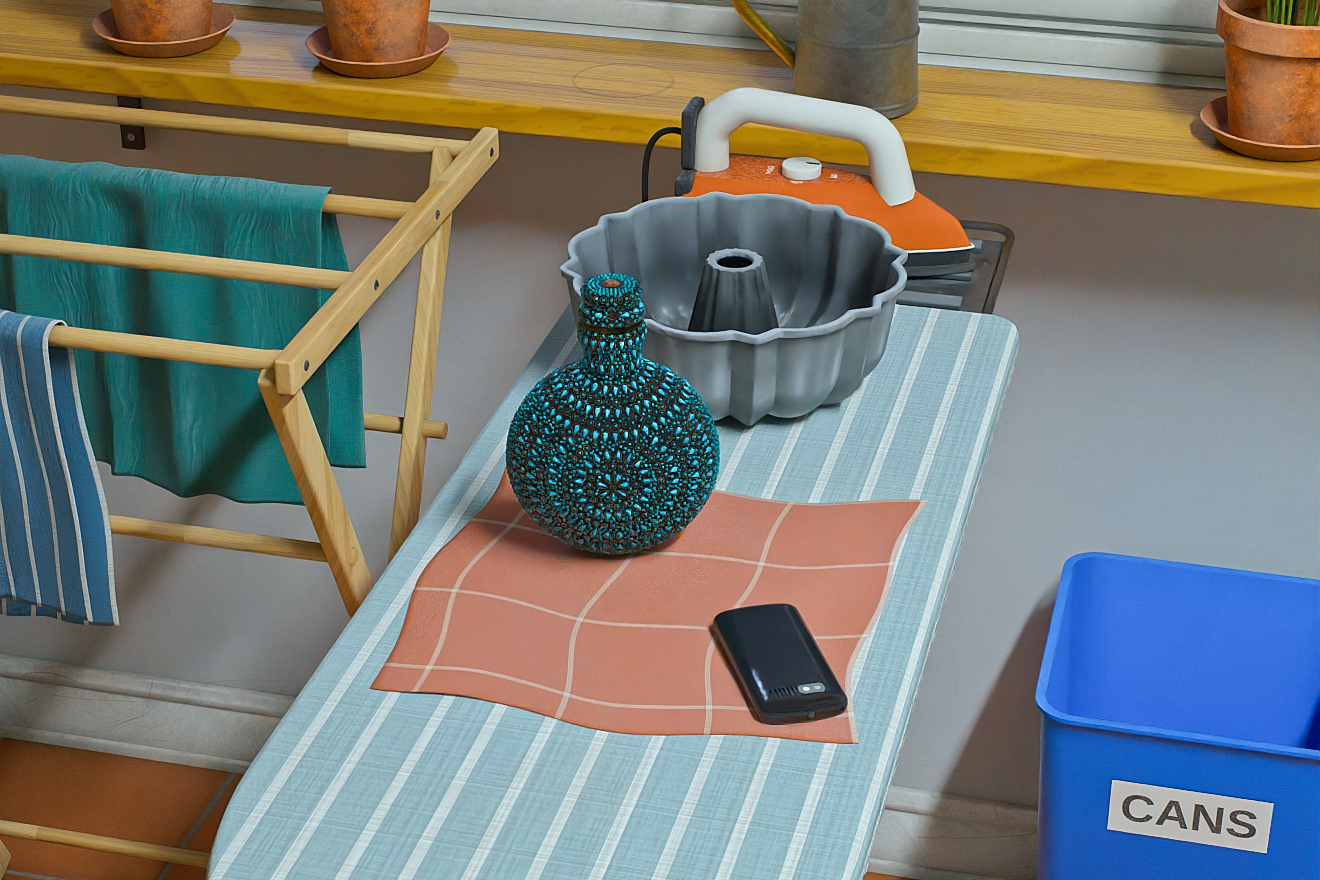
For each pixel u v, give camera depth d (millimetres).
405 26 2323
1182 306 2427
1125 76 2348
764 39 2256
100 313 2225
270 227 2137
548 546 1697
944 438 1841
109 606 2016
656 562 1678
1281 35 2093
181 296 2182
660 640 1592
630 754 1482
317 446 1945
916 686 1565
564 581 1656
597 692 1539
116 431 2277
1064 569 2503
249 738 2948
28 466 1946
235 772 2972
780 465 1802
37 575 1998
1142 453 2509
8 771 2974
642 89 2311
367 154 2570
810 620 1614
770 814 1430
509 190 2549
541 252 2572
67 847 2844
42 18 2483
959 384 1920
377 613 1621
